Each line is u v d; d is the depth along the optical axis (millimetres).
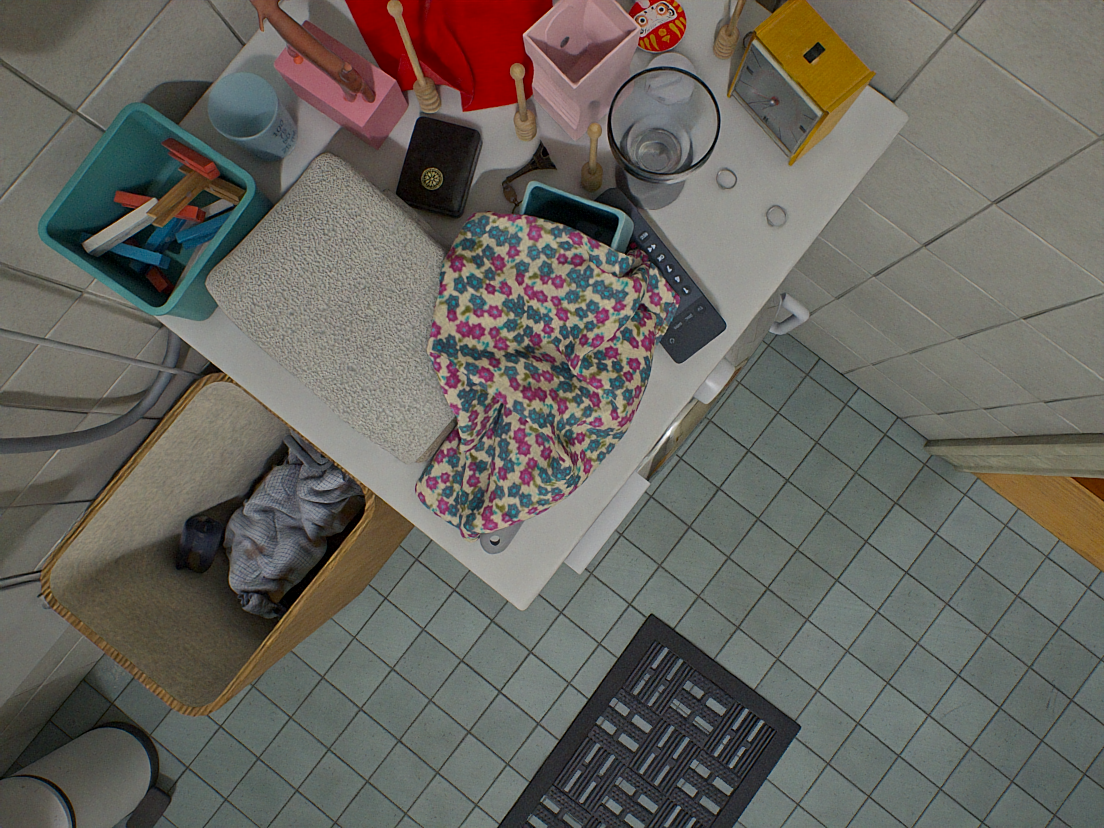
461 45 686
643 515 1499
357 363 557
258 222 641
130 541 1056
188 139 606
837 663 1477
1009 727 1463
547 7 688
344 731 1474
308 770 1470
